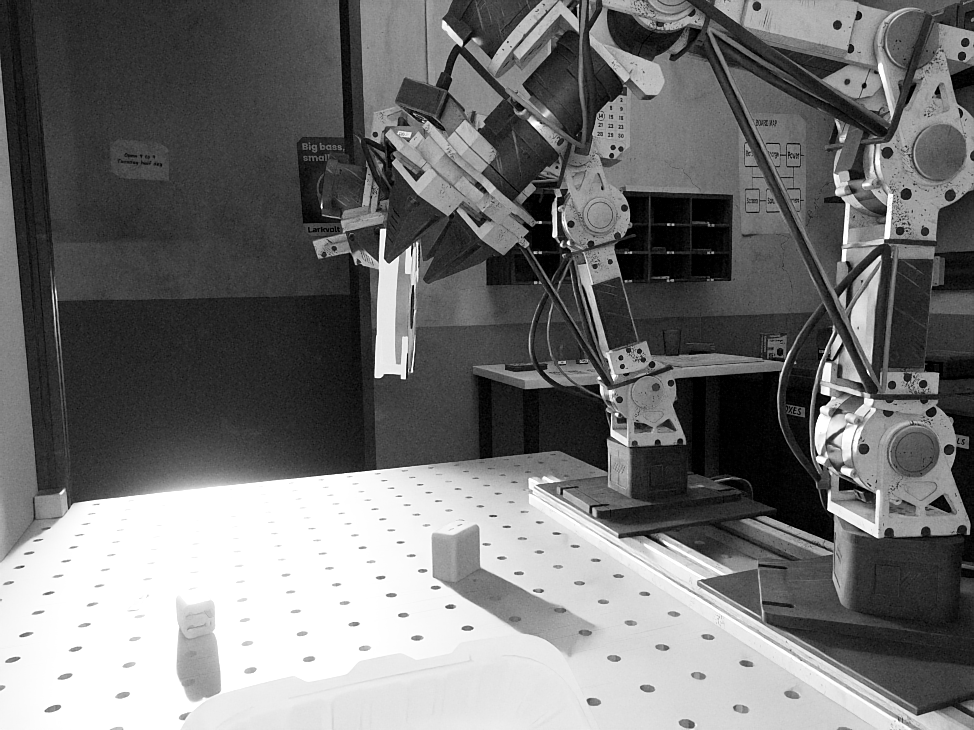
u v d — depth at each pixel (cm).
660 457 90.8
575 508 90.9
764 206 255.9
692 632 67.4
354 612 73.0
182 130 289.7
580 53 50.6
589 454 240.2
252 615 72.8
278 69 300.4
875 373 54.4
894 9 246.2
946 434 56.7
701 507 90.3
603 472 126.4
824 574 66.3
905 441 55.5
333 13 306.0
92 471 289.7
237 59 294.4
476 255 61.8
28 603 76.7
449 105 57.3
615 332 89.1
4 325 96.2
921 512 56.6
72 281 281.0
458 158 51.2
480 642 38.4
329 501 112.1
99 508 110.7
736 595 64.5
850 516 60.5
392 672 36.3
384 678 35.7
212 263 298.3
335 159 85.7
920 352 55.4
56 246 278.0
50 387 107.9
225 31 291.9
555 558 86.5
